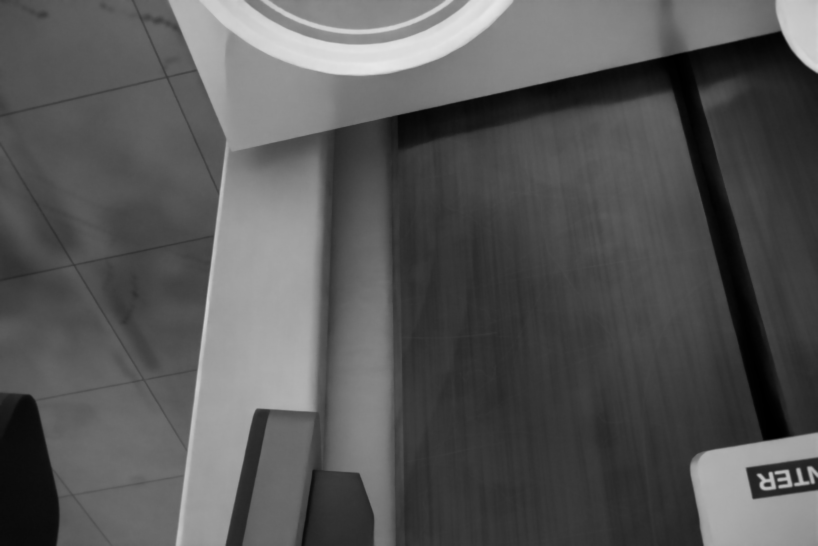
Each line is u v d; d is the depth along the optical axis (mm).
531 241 443
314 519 107
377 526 407
